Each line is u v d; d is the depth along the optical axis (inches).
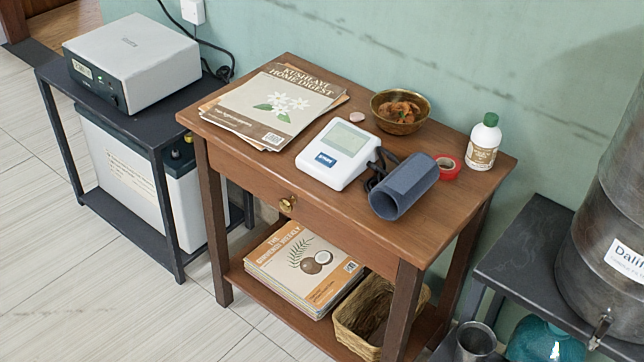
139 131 59.35
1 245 75.86
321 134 46.86
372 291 63.58
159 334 67.10
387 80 53.50
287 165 46.72
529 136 46.80
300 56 59.35
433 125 51.46
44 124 95.19
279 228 71.55
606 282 36.24
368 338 60.31
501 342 62.13
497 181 46.31
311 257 65.53
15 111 97.53
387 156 44.32
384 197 43.63
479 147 45.57
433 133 50.60
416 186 42.11
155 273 73.59
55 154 89.73
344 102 53.54
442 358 45.20
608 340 38.43
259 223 80.66
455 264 56.49
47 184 84.76
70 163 76.58
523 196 50.29
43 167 87.46
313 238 67.66
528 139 47.01
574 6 39.19
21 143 91.39
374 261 45.41
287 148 48.31
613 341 38.39
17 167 87.23
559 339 46.50
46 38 115.85
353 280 64.67
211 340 66.82
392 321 47.79
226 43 66.15
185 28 69.80
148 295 71.06
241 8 61.38
